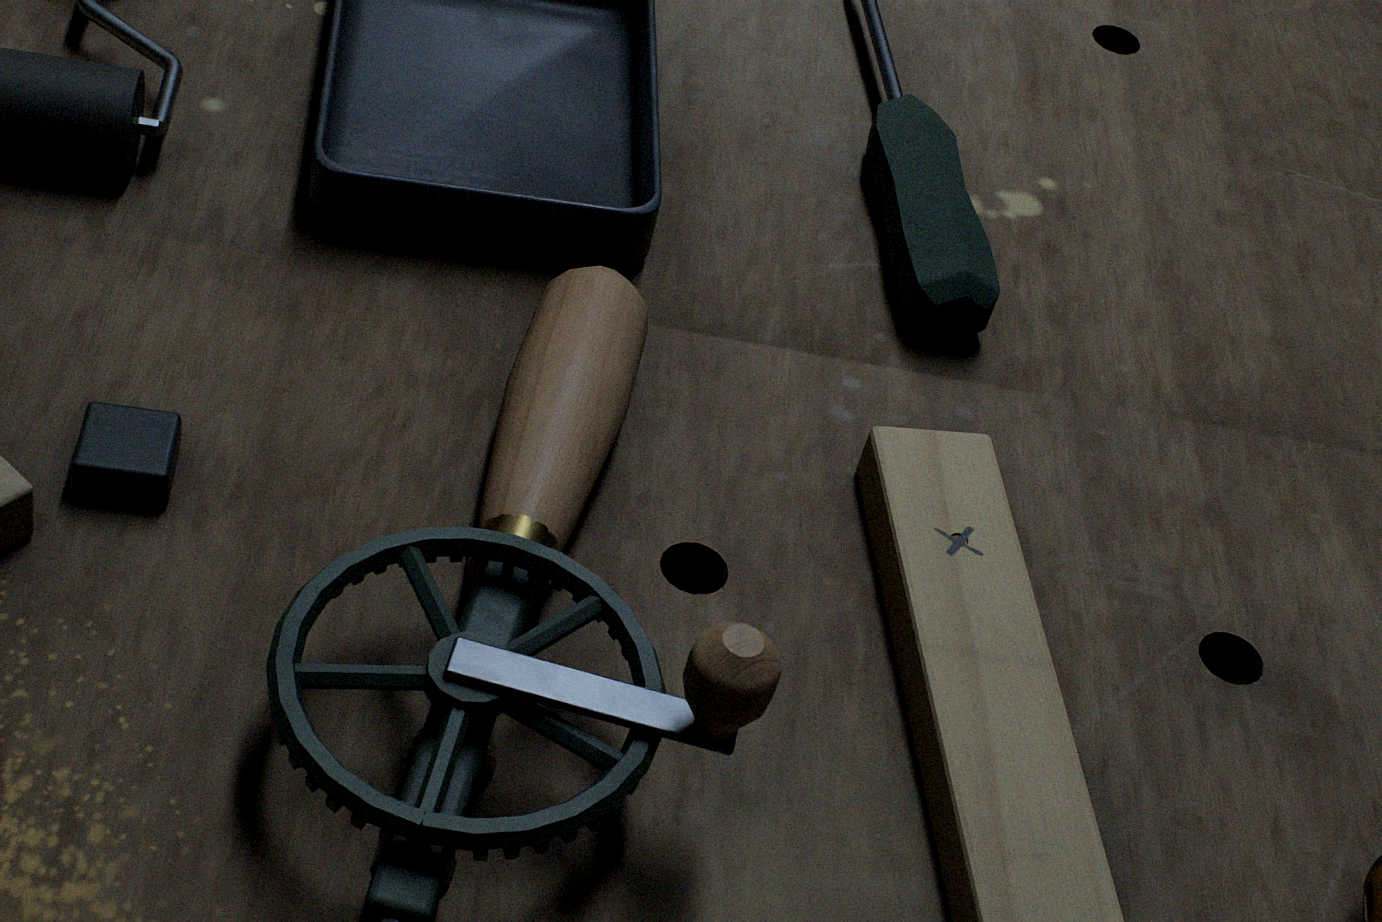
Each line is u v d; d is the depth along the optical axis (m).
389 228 0.675
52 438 0.598
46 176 0.674
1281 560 0.662
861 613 0.612
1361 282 0.774
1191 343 0.729
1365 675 0.635
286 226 0.680
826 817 0.559
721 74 0.786
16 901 0.497
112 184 0.677
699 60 0.789
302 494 0.602
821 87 0.793
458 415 0.636
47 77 0.656
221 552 0.581
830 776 0.569
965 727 0.563
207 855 0.515
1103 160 0.796
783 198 0.741
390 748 0.547
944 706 0.567
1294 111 0.846
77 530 0.577
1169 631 0.631
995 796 0.549
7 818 0.510
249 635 0.564
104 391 0.614
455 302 0.670
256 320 0.647
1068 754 0.564
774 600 0.609
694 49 0.794
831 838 0.555
